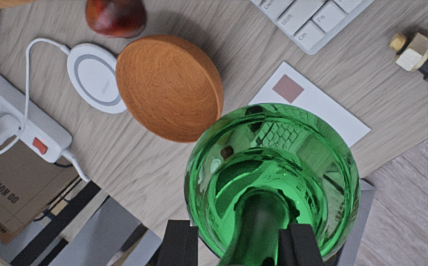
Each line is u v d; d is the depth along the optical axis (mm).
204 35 459
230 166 168
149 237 1028
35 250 730
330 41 402
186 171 211
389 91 405
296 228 103
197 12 447
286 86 448
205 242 205
